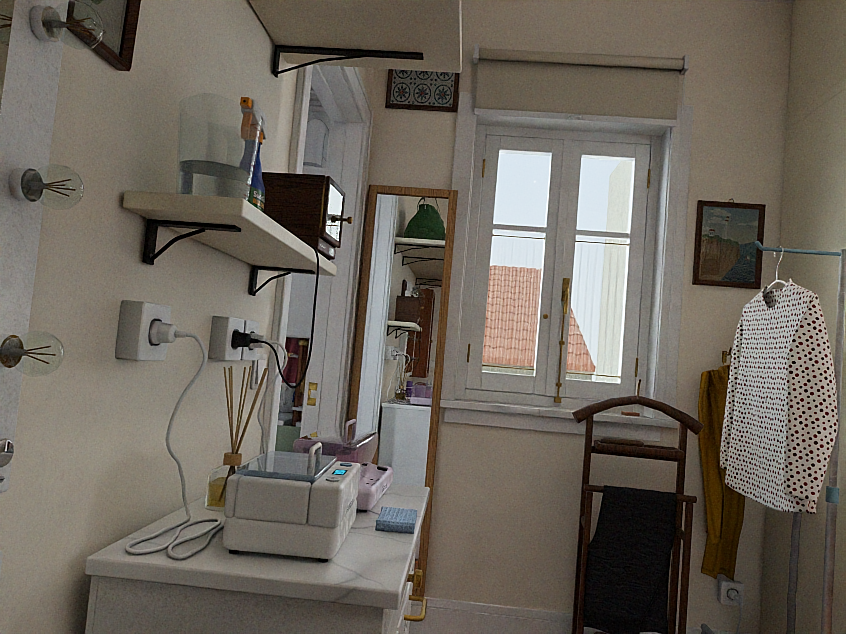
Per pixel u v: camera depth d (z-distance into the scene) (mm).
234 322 1227
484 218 2726
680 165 2558
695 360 2520
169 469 1076
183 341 1089
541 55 2563
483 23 2665
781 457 1786
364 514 1139
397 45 1369
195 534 921
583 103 2579
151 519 1026
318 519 856
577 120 2572
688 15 2612
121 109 848
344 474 945
